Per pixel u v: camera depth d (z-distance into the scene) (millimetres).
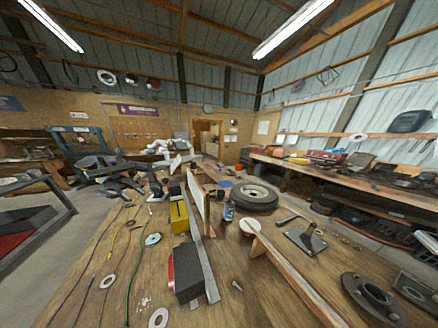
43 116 2155
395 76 1525
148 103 2635
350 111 1872
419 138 1377
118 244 573
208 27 2200
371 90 1712
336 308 365
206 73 2888
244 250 556
